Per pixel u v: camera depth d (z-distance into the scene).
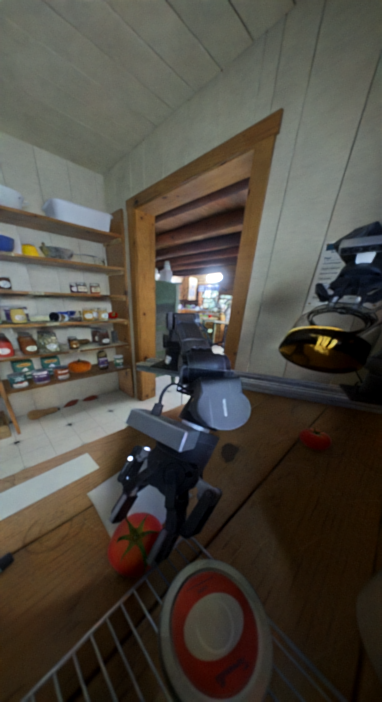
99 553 0.247
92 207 1.565
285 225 0.800
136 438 0.453
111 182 1.493
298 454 0.423
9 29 0.708
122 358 1.935
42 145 1.251
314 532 0.279
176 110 0.990
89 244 1.638
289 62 0.671
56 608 0.202
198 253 3.877
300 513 0.303
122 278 1.657
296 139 0.713
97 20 0.677
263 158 0.779
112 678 0.166
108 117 1.043
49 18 0.676
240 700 0.110
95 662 0.173
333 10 0.580
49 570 0.230
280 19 0.659
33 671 0.168
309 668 0.174
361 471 0.385
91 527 0.275
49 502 0.306
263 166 0.786
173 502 0.223
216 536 0.271
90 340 1.916
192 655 0.124
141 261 1.549
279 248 0.836
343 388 0.677
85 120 1.062
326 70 0.619
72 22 0.684
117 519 0.250
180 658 0.123
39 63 0.809
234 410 0.219
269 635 0.132
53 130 1.134
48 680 0.164
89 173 1.482
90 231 1.383
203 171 0.965
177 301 2.095
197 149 0.969
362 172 0.622
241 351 1.096
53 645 0.181
